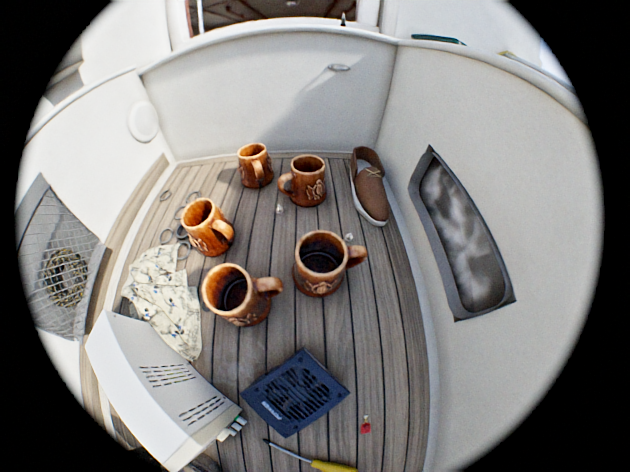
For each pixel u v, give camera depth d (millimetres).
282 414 136
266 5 890
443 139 252
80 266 147
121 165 307
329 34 290
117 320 127
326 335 266
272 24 360
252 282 231
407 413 151
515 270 111
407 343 245
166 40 278
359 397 189
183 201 448
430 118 275
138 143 363
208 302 202
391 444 106
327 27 262
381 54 325
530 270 87
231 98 431
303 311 292
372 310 292
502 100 98
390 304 297
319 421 161
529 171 89
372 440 122
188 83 355
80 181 163
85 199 186
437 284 280
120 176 310
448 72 179
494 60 72
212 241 317
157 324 209
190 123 473
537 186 80
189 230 278
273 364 229
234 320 215
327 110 491
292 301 303
